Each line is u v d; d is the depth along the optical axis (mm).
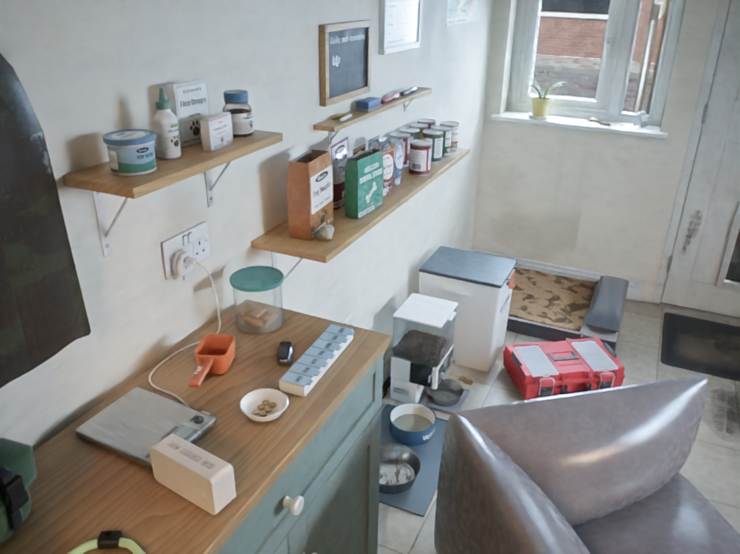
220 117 1189
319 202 1604
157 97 1198
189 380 1260
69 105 1020
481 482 1225
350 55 1849
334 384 1257
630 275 3435
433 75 2579
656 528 1390
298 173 1529
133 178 1023
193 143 1231
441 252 2900
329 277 2054
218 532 915
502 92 3351
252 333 1431
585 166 3313
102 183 1000
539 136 3356
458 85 2915
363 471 1505
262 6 1441
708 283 3281
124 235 1191
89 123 1065
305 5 1604
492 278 2657
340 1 1763
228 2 1330
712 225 3163
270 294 1732
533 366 2684
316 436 1190
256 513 1027
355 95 1918
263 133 1328
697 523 1407
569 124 3218
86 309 1140
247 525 1007
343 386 1251
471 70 3059
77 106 1035
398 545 1939
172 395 1212
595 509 1399
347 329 1400
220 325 1369
